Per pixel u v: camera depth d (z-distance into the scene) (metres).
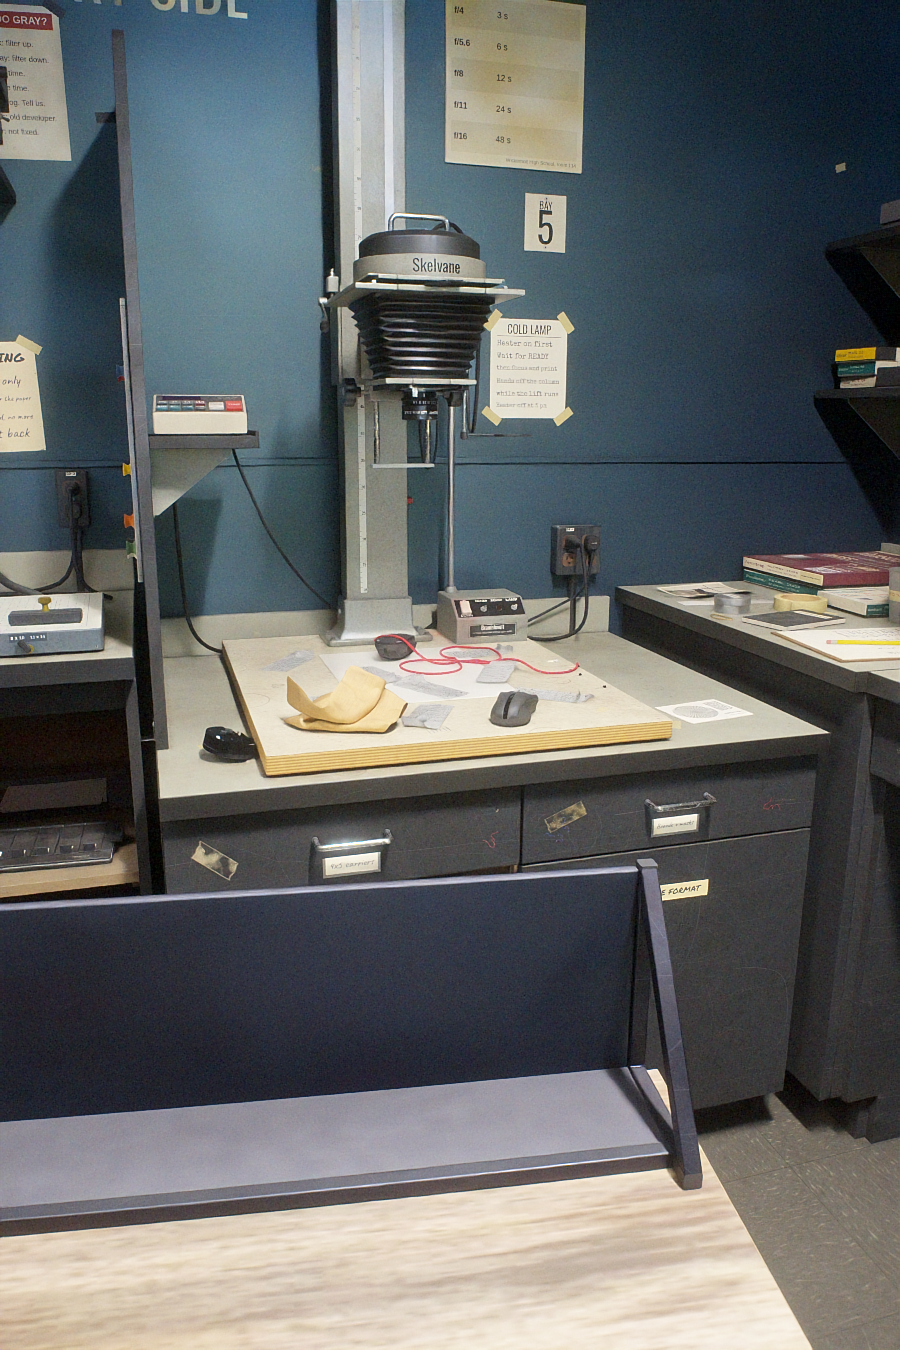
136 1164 0.629
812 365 2.318
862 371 2.220
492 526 2.182
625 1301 0.544
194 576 2.022
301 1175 0.622
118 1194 0.604
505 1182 0.627
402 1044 0.697
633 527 2.281
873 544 2.483
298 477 2.036
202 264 1.890
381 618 2.008
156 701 1.443
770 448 2.336
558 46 1.980
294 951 0.668
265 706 1.563
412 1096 0.697
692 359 2.227
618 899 0.696
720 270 2.197
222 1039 0.675
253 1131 0.661
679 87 2.075
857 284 2.303
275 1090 0.691
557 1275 0.561
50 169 1.779
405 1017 0.693
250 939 0.661
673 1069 0.644
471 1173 0.623
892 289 2.222
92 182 1.804
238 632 2.055
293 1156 0.639
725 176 2.150
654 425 2.237
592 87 2.024
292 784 1.327
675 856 1.556
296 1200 0.607
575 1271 0.564
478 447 2.131
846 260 2.281
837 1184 1.660
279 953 0.666
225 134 1.849
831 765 1.630
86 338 1.862
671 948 1.595
